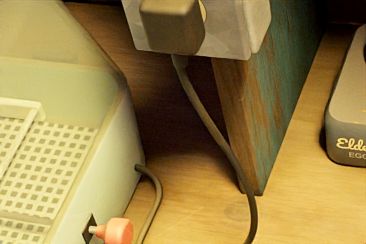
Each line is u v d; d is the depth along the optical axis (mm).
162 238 889
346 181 883
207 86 988
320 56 979
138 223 905
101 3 1198
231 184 909
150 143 959
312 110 940
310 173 897
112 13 1083
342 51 977
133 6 697
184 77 710
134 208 916
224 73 786
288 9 876
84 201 818
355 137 860
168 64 1018
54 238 782
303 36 931
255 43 699
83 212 821
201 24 675
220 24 682
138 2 692
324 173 894
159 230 895
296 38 912
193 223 892
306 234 859
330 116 864
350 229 852
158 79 1008
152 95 997
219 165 925
